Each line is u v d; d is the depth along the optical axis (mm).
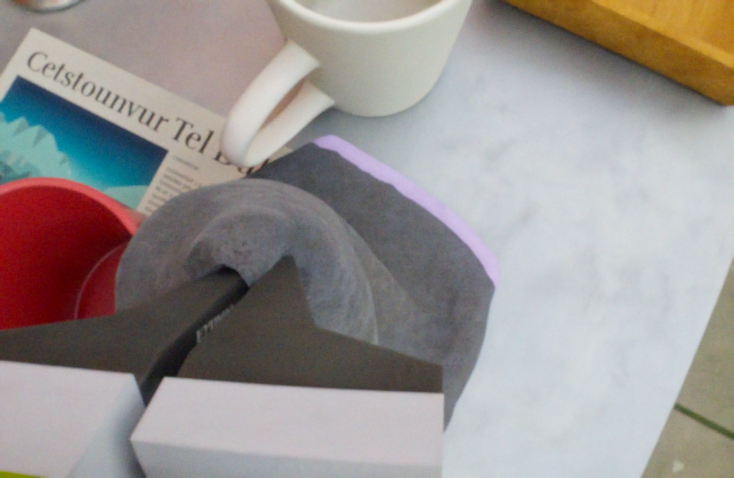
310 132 256
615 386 234
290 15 168
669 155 251
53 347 84
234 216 126
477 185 250
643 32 227
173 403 69
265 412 67
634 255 243
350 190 248
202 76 262
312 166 248
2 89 264
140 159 255
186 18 268
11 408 69
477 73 259
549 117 255
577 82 258
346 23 162
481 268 236
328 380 75
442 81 259
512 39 262
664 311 238
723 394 1046
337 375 76
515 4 259
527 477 228
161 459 65
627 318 238
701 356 1060
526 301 241
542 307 240
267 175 246
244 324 92
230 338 87
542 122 254
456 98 257
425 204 246
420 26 165
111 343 85
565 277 242
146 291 135
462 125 255
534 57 260
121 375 74
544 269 243
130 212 158
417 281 240
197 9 268
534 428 232
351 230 214
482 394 235
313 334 88
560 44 261
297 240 134
